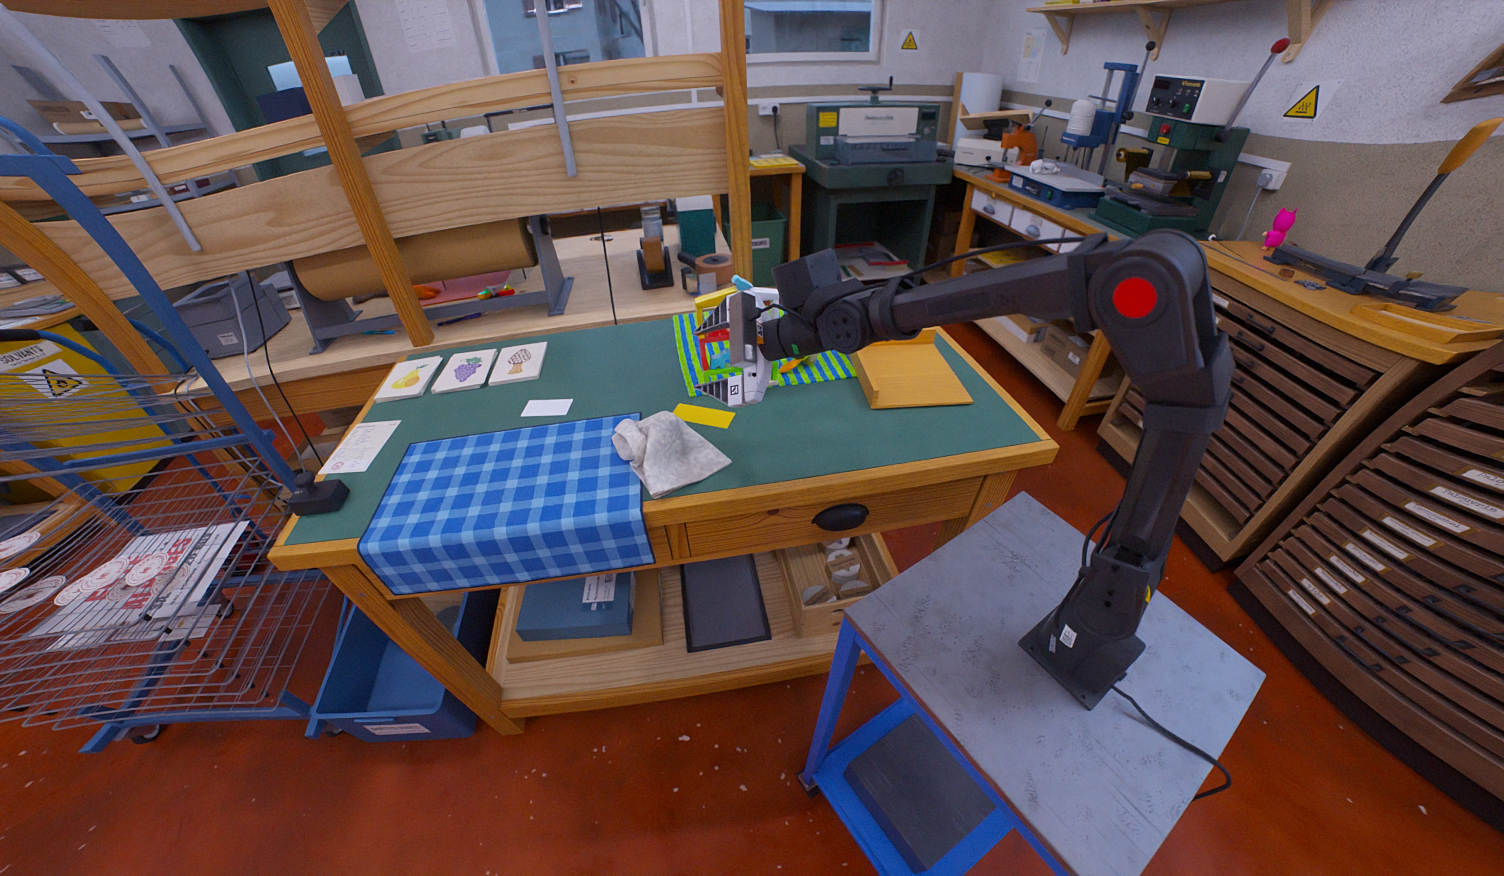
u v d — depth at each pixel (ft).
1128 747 1.299
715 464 2.461
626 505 2.277
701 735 4.075
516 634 4.149
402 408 3.046
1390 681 3.149
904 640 1.677
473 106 2.863
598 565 2.420
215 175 8.570
